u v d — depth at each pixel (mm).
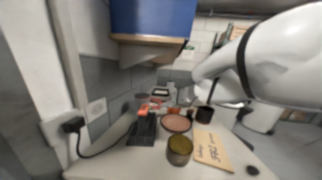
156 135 360
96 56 273
